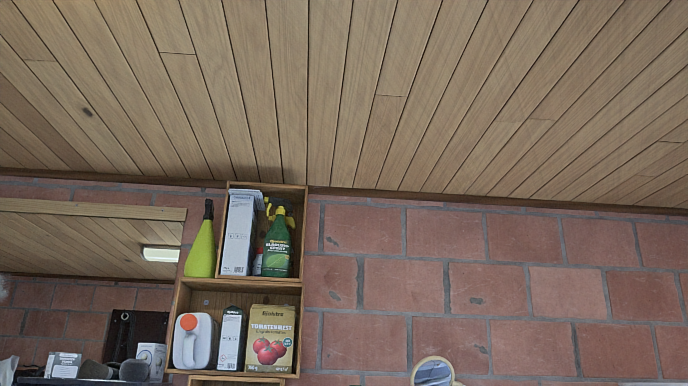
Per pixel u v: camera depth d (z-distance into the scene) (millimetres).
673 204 1854
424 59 1083
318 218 1761
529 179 1680
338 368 1578
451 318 1667
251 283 1484
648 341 1693
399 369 1592
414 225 1780
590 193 1776
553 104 1234
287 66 1124
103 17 988
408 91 1205
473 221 1806
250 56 1094
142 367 1356
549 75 1121
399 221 1781
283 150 1531
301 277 1505
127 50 1084
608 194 1780
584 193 1778
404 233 1767
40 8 965
